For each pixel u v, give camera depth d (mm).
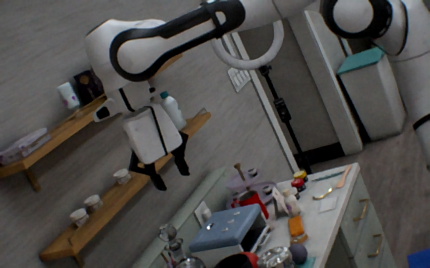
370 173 3931
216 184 2330
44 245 1612
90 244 1769
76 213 1661
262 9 1069
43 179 1679
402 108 4519
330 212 1928
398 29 1046
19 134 1645
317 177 2245
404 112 4552
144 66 1069
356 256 1940
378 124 4355
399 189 3532
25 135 1631
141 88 1192
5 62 1666
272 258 1585
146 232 2013
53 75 1828
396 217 3241
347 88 4315
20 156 1462
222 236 1861
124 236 1911
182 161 1269
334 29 1019
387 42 1073
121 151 2018
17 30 1740
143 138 1210
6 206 1536
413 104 1093
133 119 1202
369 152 4268
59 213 1696
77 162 1819
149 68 1072
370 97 4280
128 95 1181
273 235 1955
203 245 1884
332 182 2142
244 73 2987
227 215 2002
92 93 1866
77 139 1847
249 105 2957
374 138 4420
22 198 1592
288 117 2471
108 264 1810
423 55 1048
